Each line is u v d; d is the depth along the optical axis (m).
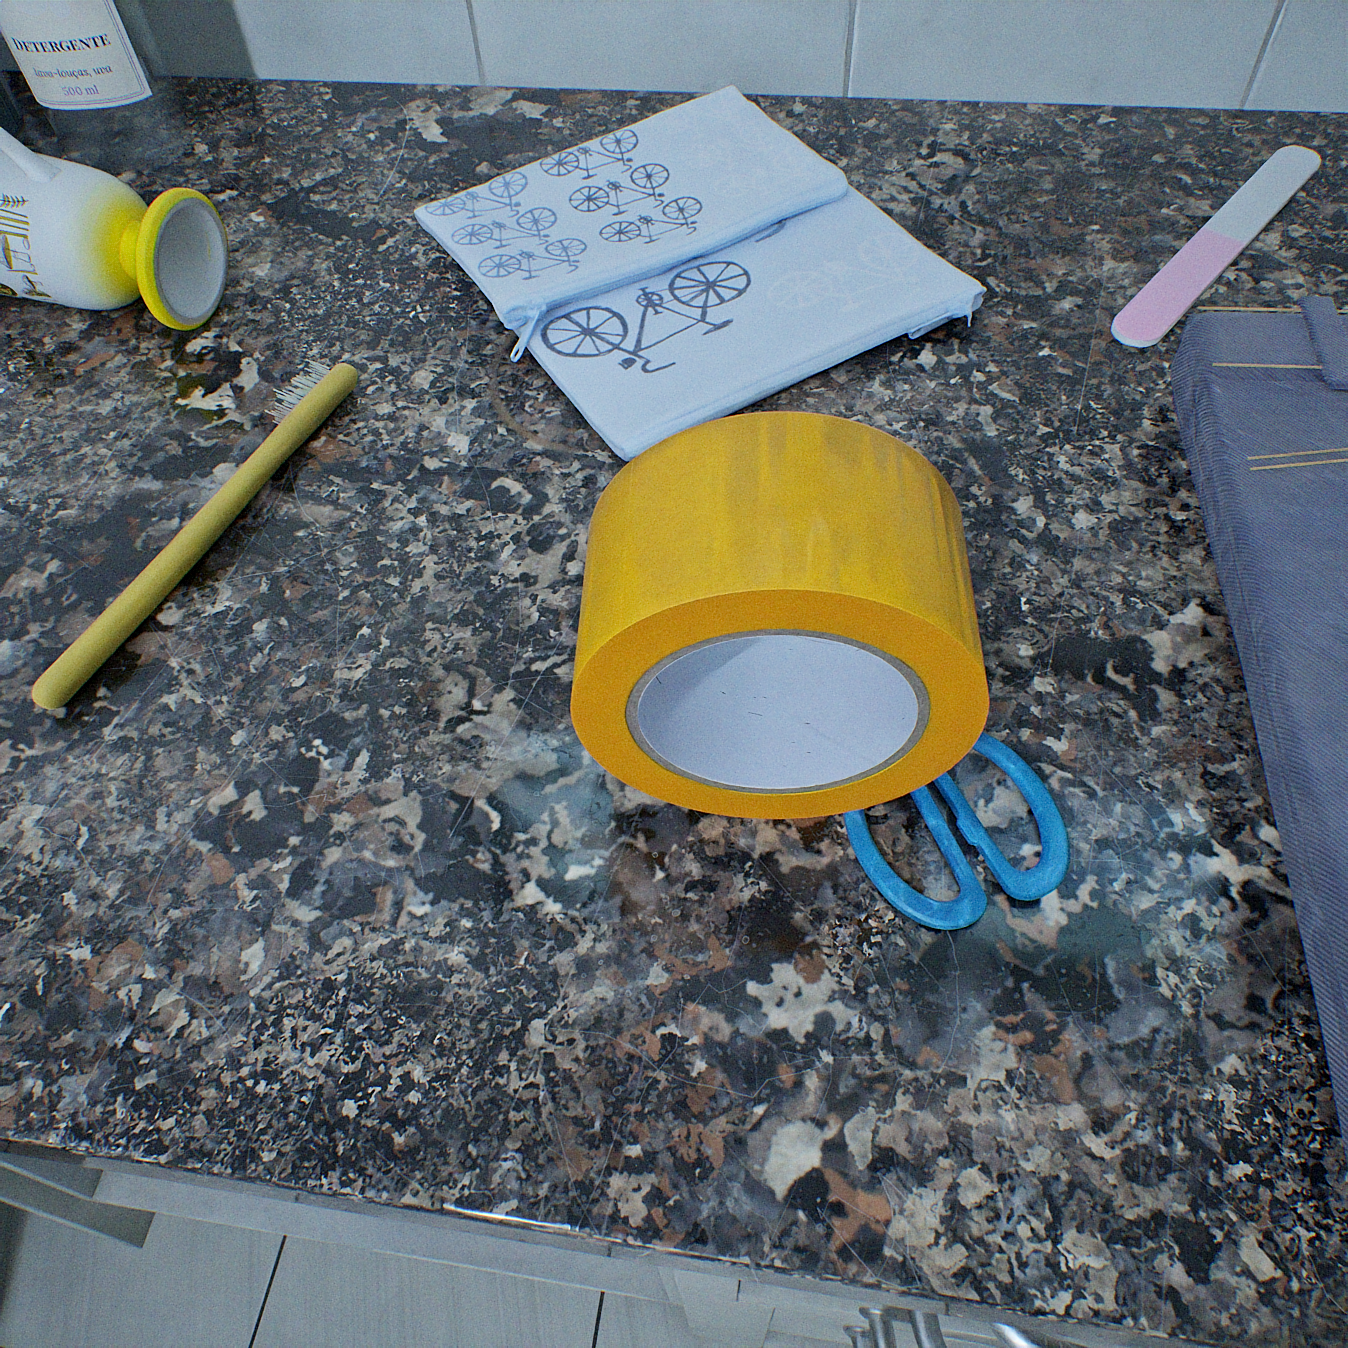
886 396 0.460
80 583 0.425
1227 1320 0.269
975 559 0.408
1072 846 0.341
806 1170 0.293
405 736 0.377
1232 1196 0.284
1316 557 0.354
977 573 0.404
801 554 0.265
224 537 0.434
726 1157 0.296
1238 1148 0.290
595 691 0.298
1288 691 0.327
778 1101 0.303
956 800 0.346
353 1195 0.296
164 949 0.338
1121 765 0.356
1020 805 0.350
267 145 0.597
